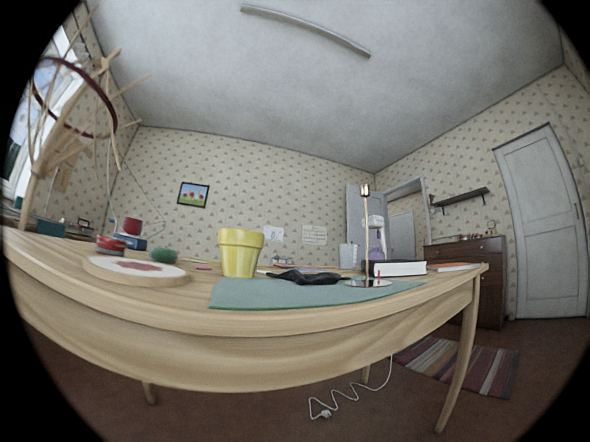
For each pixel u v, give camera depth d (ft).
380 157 9.324
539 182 2.618
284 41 3.501
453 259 4.733
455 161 5.947
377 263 1.327
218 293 0.561
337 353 0.599
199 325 0.335
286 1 2.321
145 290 0.373
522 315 2.408
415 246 13.005
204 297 0.487
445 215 6.304
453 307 1.046
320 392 2.125
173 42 2.731
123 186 5.121
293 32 3.229
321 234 8.672
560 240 1.760
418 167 7.965
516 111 3.000
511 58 1.835
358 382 2.362
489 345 2.160
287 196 8.427
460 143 5.665
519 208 3.375
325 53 3.889
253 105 5.999
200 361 0.394
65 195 2.087
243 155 7.975
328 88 5.223
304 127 7.368
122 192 5.061
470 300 1.234
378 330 0.705
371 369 2.768
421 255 12.271
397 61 3.770
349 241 8.346
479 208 4.827
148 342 0.332
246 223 7.333
